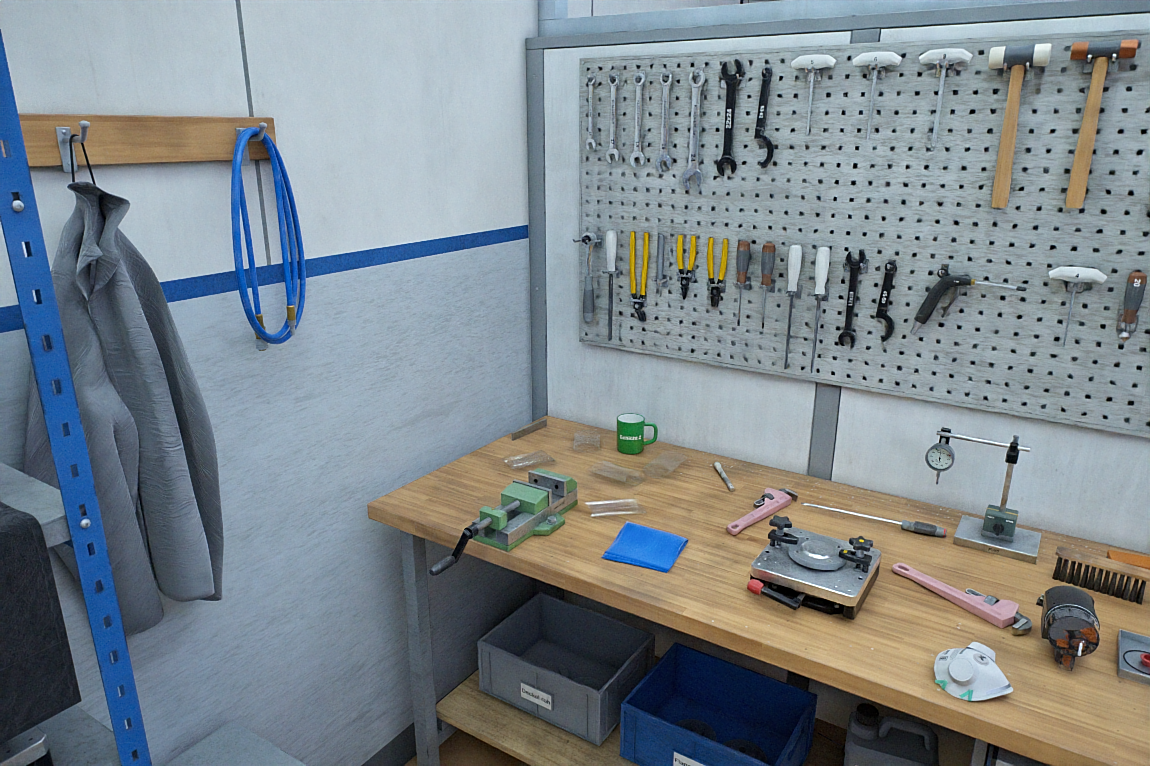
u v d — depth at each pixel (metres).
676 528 1.803
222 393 1.606
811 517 1.856
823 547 1.544
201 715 1.696
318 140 1.696
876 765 1.739
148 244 1.430
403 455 2.084
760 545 1.730
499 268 2.287
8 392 1.282
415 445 2.116
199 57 1.450
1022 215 1.656
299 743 1.949
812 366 1.962
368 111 1.794
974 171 1.683
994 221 1.687
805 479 2.058
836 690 2.210
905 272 1.811
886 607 1.507
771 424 2.107
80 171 1.315
